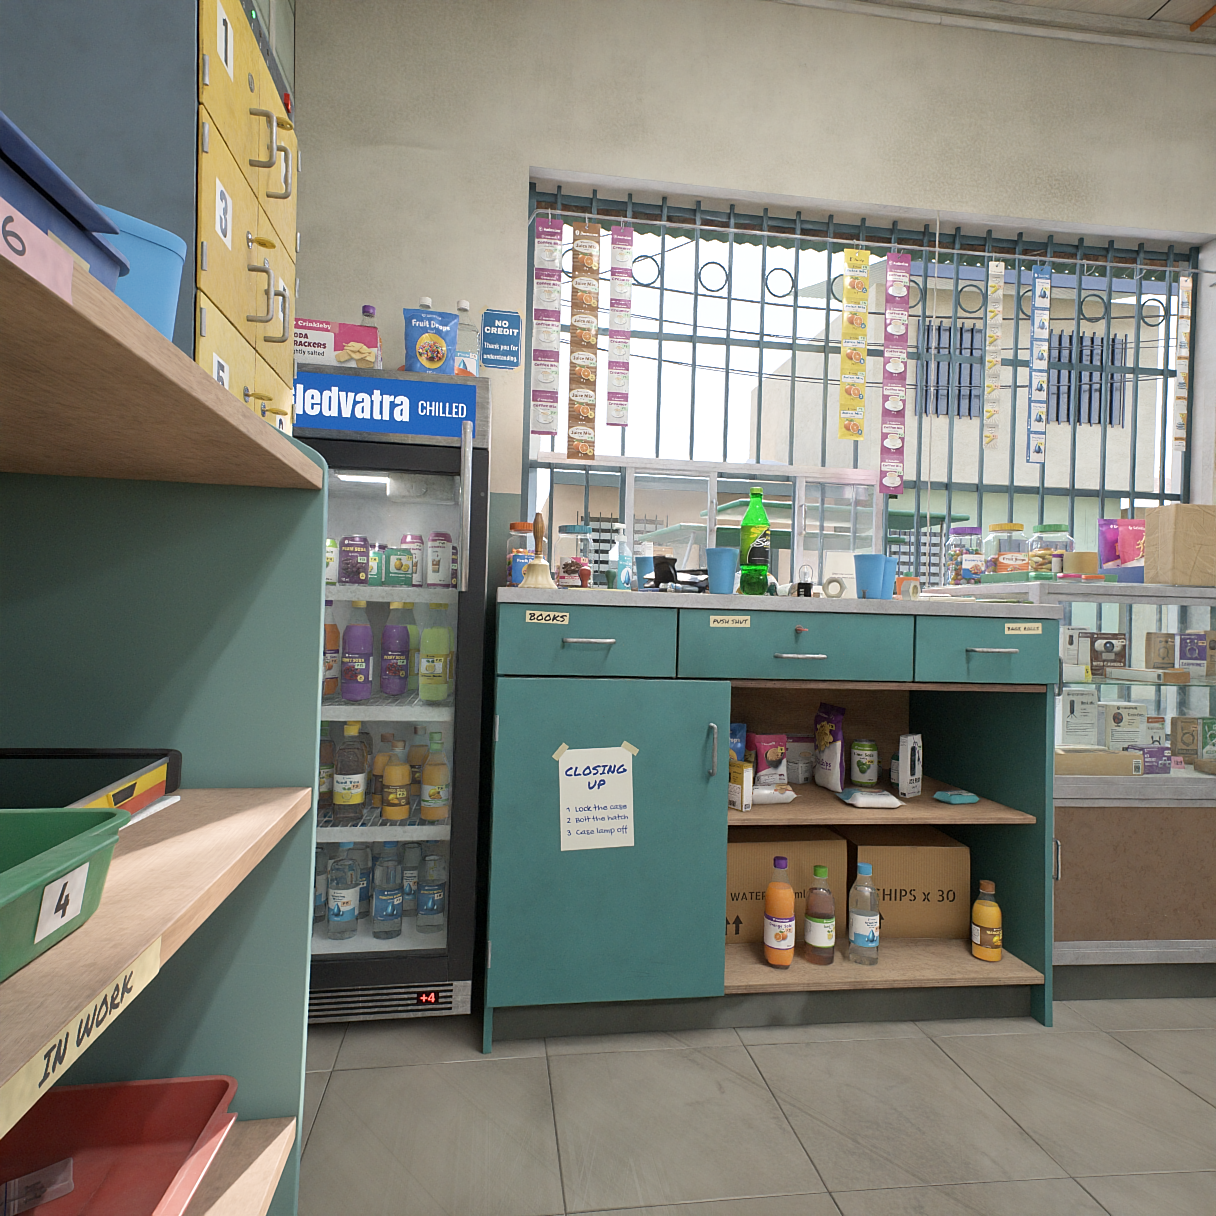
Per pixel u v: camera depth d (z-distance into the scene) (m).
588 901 1.587
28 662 0.666
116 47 0.746
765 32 2.297
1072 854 1.864
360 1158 1.275
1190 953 1.898
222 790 0.677
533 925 1.570
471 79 2.170
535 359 2.111
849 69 2.334
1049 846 1.760
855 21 2.338
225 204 0.819
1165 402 2.571
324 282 2.106
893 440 2.260
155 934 0.382
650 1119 1.385
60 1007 0.314
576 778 1.586
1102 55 2.456
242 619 0.691
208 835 0.545
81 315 0.297
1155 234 2.512
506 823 1.564
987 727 1.965
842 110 2.330
